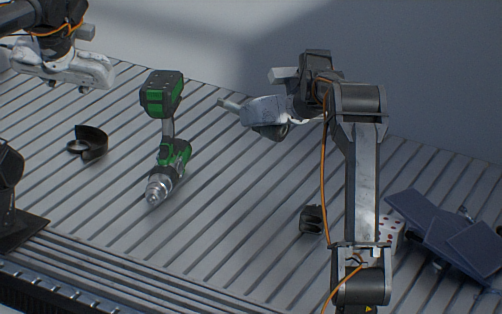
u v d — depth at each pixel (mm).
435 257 1998
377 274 1598
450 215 2086
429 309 1855
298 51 2494
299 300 1849
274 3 2473
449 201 2211
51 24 1838
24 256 1838
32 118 2387
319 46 2465
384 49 2397
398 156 2375
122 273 1823
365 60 2428
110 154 2266
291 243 2022
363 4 2377
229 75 2601
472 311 1881
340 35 2431
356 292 1586
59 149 2266
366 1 2371
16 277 1846
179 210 2085
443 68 2352
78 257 1855
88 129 2322
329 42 2450
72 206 2062
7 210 1869
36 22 1808
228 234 2022
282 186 2207
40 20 1834
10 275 1842
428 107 2404
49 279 1820
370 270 1603
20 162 1847
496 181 2311
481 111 2351
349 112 1635
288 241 2018
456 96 2364
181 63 2648
